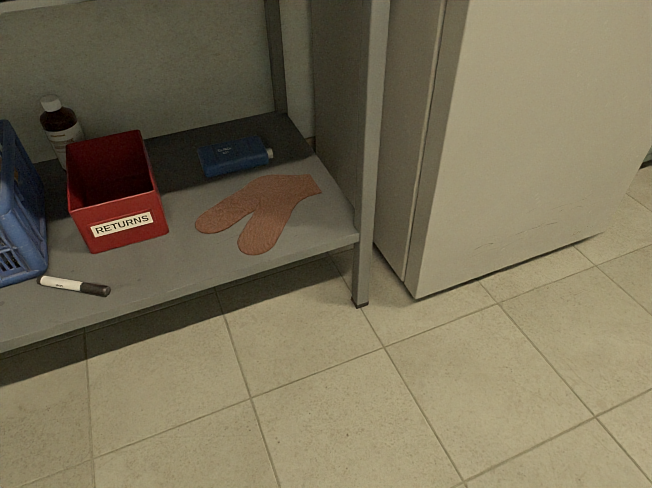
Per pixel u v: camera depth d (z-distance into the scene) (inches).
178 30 43.57
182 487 32.60
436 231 36.38
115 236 35.18
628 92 34.59
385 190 41.00
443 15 27.14
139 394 37.60
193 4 42.66
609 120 35.89
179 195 40.49
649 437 34.62
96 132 46.65
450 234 37.37
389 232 42.79
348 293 44.69
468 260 40.97
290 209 38.73
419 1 28.59
